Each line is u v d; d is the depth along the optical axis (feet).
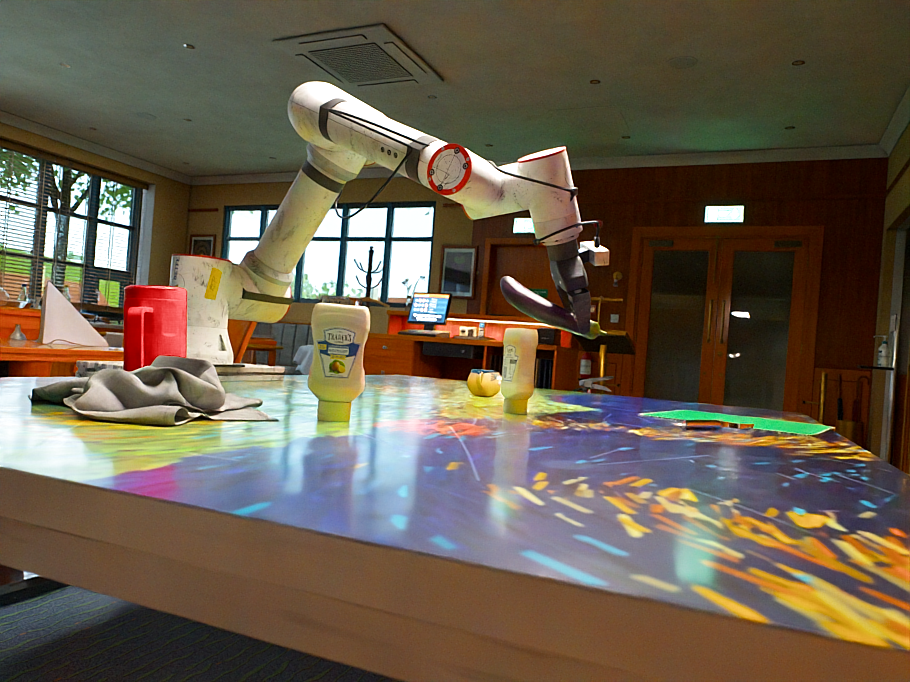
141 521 1.294
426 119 20.898
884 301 19.505
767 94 17.096
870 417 19.918
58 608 6.341
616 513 1.451
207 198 31.014
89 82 19.922
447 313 17.445
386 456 1.966
